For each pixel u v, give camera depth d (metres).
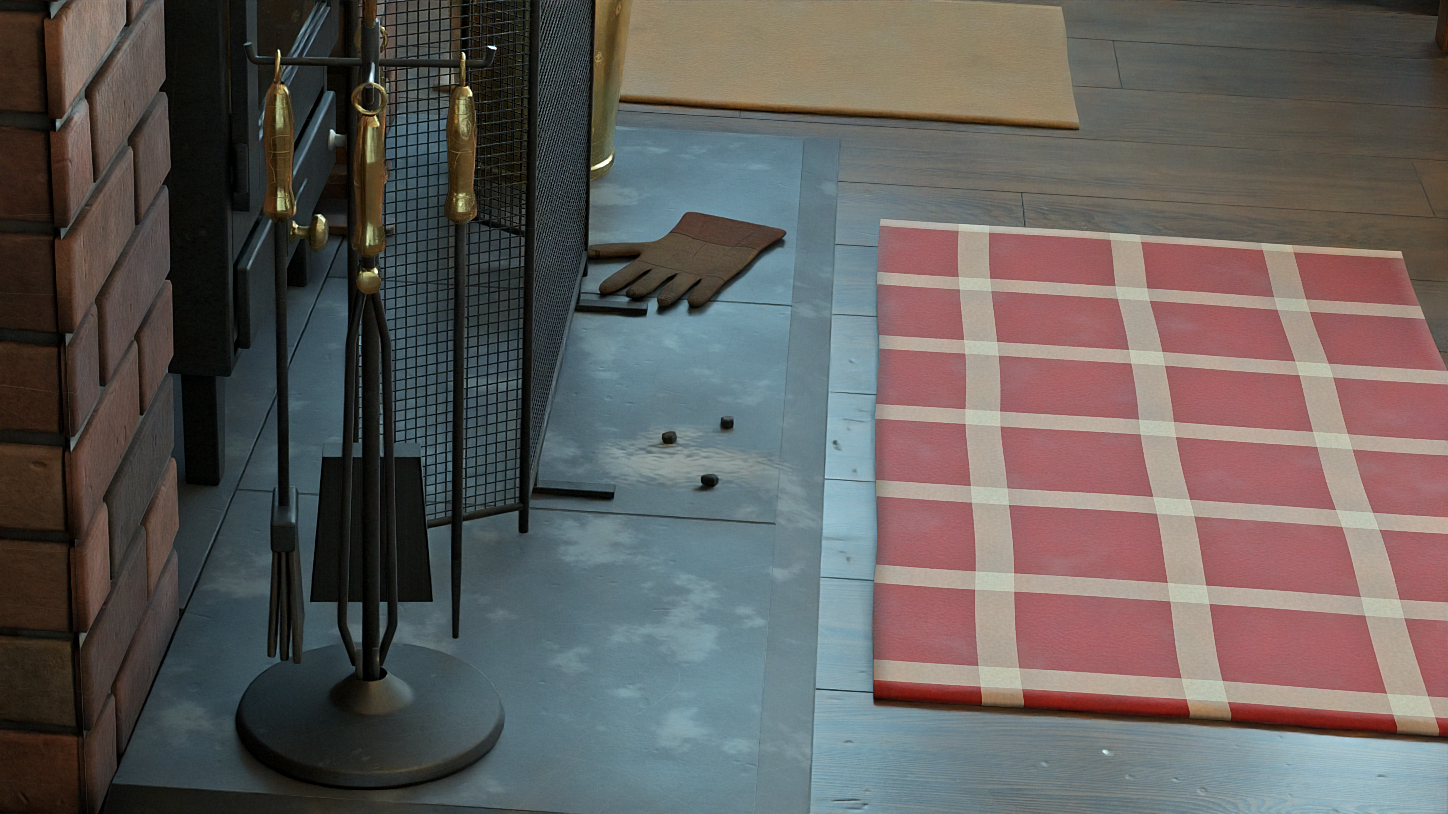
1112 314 3.135
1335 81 3.842
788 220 3.307
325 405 2.842
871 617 2.555
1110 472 2.807
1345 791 2.345
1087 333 3.088
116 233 2.163
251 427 2.794
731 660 2.456
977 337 3.067
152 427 2.330
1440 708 2.453
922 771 2.343
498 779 2.282
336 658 2.395
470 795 2.261
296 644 2.273
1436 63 3.924
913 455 2.820
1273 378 3.011
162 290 2.352
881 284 3.177
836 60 3.808
